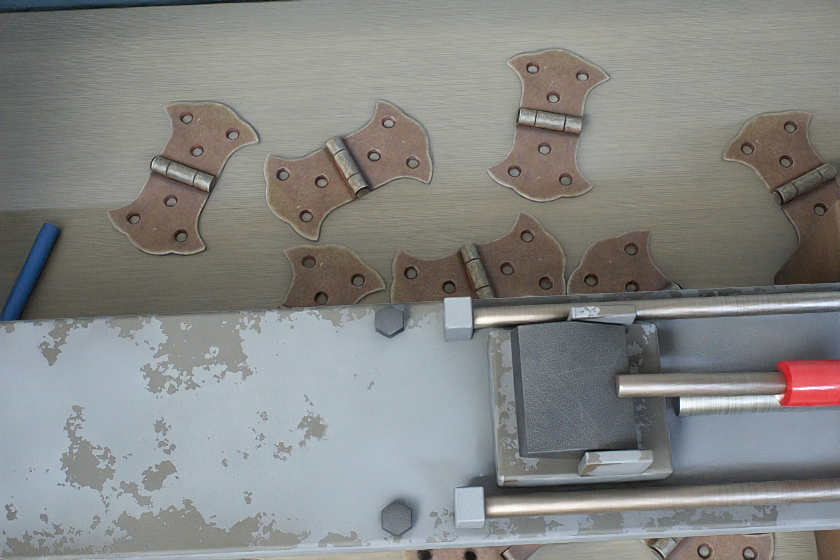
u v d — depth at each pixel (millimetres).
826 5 587
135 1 603
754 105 567
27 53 579
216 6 588
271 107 568
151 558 393
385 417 407
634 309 381
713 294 423
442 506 396
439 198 550
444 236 544
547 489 398
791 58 576
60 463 402
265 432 406
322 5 588
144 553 392
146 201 548
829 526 396
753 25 583
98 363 415
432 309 421
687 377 378
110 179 555
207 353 416
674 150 559
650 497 385
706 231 544
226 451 403
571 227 545
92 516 396
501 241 540
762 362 414
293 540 393
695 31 582
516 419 390
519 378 377
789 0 588
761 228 544
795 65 575
